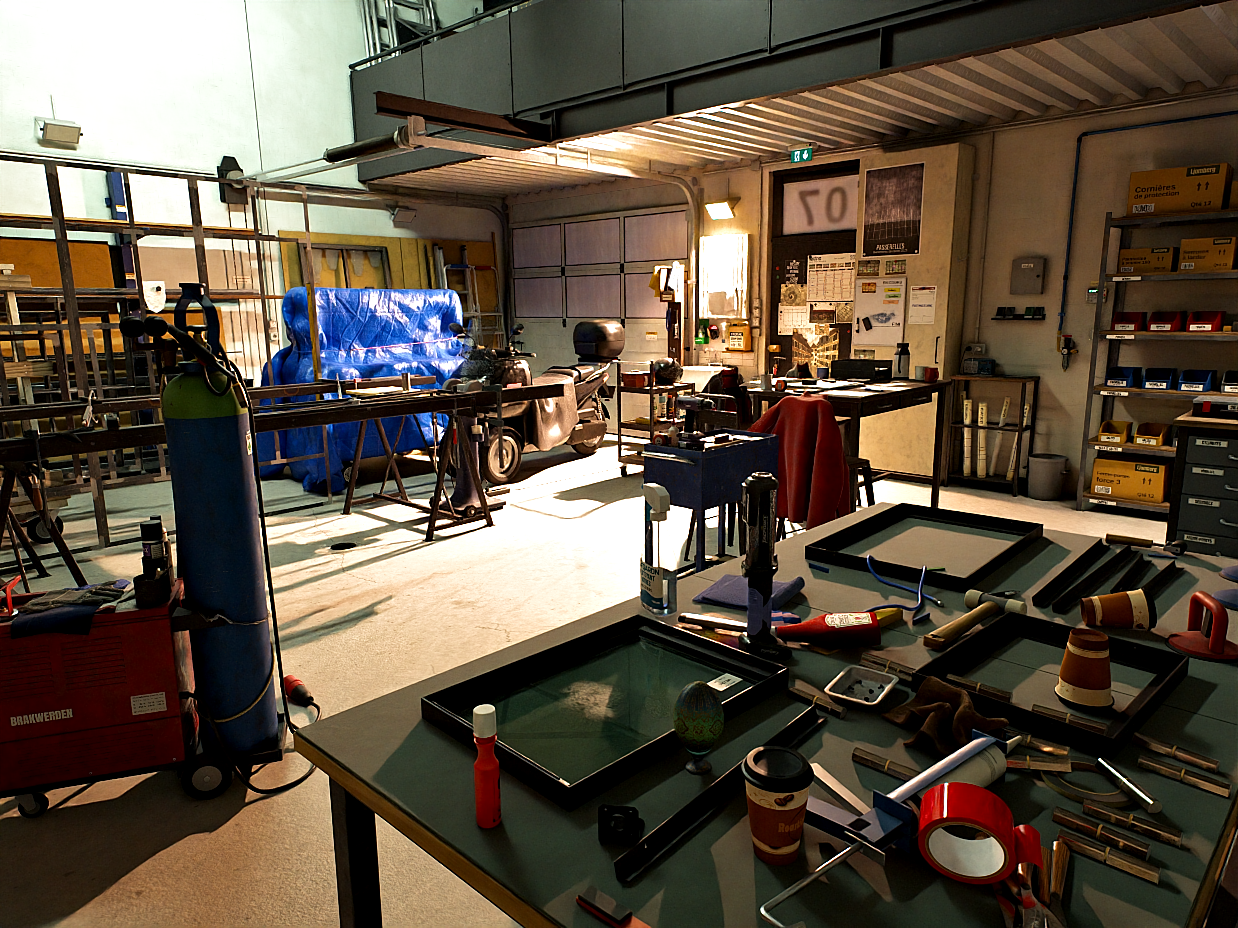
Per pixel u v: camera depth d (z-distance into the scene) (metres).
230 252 8.103
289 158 8.405
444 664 3.530
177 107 7.628
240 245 8.163
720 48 5.624
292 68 8.324
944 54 4.709
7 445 3.409
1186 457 3.992
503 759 1.182
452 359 7.562
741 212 8.020
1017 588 1.902
